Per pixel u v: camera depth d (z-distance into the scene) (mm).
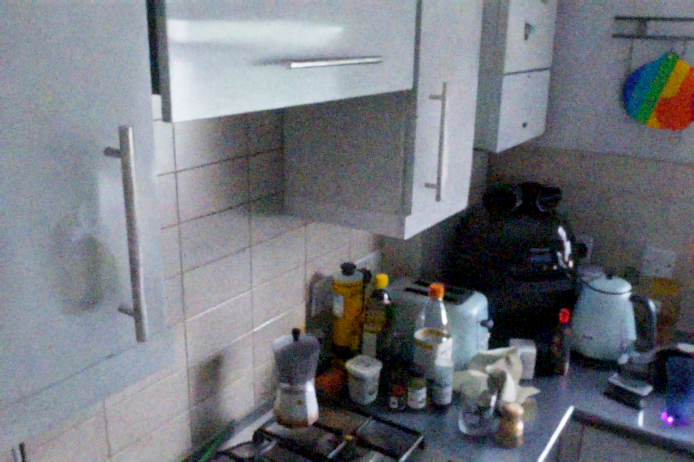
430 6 1236
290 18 900
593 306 1753
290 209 1479
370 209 1363
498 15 1597
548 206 1879
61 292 672
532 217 1794
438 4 1262
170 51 736
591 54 1951
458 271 1924
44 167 631
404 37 1174
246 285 1435
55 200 648
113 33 669
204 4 765
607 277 1773
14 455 963
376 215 1356
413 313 1693
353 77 1059
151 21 741
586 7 1927
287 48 907
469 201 2108
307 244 1604
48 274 656
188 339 1310
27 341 649
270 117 1400
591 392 1635
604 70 1941
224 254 1355
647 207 1960
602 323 1740
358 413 1461
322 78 988
